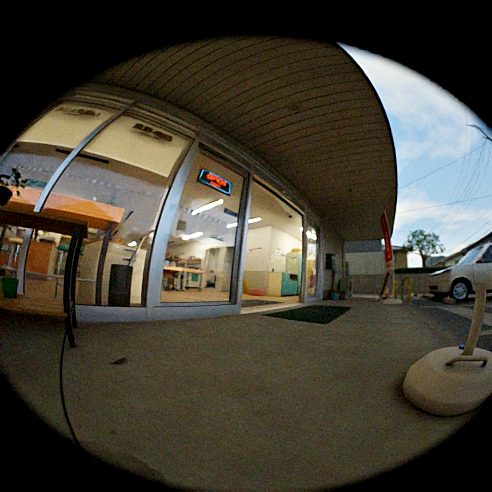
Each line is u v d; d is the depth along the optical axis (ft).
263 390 1.272
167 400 0.895
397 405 0.639
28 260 4.465
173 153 4.086
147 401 0.796
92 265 4.181
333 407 0.883
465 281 5.778
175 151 4.120
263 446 0.457
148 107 2.509
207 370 1.629
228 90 2.640
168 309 3.904
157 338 2.451
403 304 8.258
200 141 4.488
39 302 1.131
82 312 2.261
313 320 4.896
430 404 0.375
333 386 1.262
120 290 3.573
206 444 0.434
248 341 2.893
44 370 0.431
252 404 1.016
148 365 1.462
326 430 0.578
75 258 1.953
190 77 1.641
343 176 7.868
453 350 0.787
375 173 6.836
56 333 1.271
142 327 2.885
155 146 3.540
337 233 18.108
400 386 0.932
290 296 17.035
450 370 0.513
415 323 3.420
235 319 4.830
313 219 12.200
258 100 3.238
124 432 0.310
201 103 3.238
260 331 3.646
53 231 1.533
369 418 0.598
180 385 1.198
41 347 0.729
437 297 9.407
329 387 1.252
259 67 1.397
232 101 3.279
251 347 2.579
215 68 1.336
